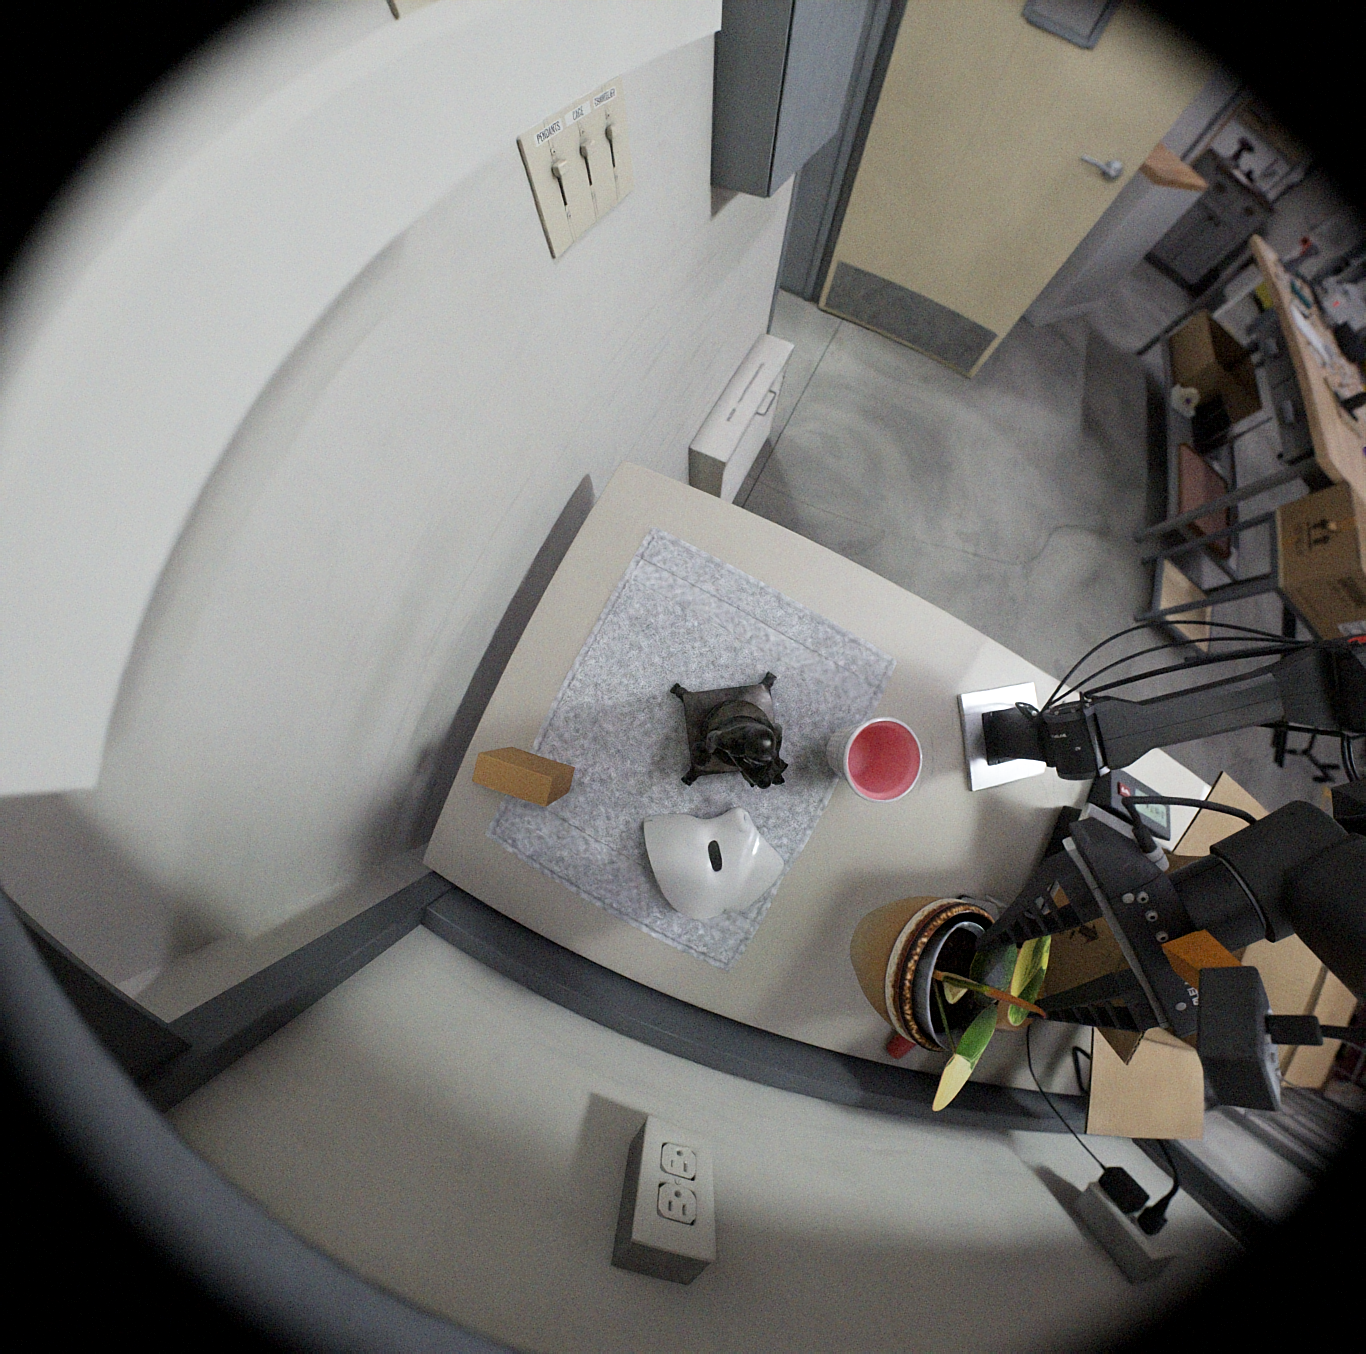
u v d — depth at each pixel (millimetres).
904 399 1537
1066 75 429
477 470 376
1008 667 514
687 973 464
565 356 400
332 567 266
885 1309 152
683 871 427
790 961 467
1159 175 714
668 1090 354
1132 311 1720
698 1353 113
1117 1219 200
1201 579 1488
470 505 393
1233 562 1267
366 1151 166
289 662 257
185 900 200
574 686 498
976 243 1002
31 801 94
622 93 213
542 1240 163
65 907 110
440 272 215
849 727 462
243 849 253
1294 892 82
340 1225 115
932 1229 231
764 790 488
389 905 372
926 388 1549
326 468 223
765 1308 149
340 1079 204
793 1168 291
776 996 461
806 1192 264
